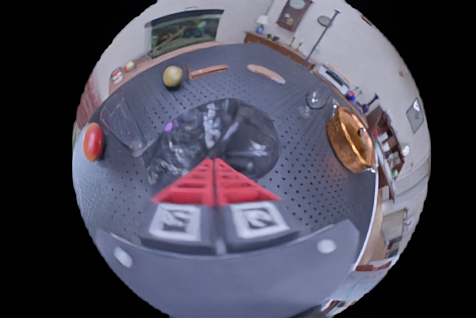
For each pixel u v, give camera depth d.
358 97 1.144
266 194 0.069
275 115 0.388
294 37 1.047
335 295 0.110
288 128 0.379
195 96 0.337
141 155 0.222
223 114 0.220
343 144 0.357
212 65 0.437
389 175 0.777
